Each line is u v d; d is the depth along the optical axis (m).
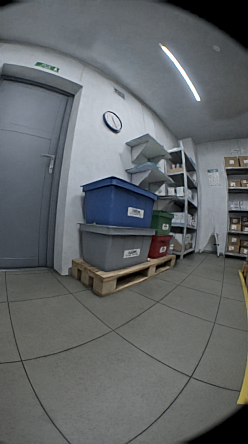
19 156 1.016
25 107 0.944
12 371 0.208
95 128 1.198
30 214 1.131
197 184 2.291
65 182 1.133
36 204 1.155
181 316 0.532
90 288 0.918
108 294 0.830
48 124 1.117
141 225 1.069
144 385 0.192
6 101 0.815
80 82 1.023
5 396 0.106
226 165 1.695
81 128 1.109
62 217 1.136
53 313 0.586
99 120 1.218
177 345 0.339
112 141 1.337
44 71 0.771
